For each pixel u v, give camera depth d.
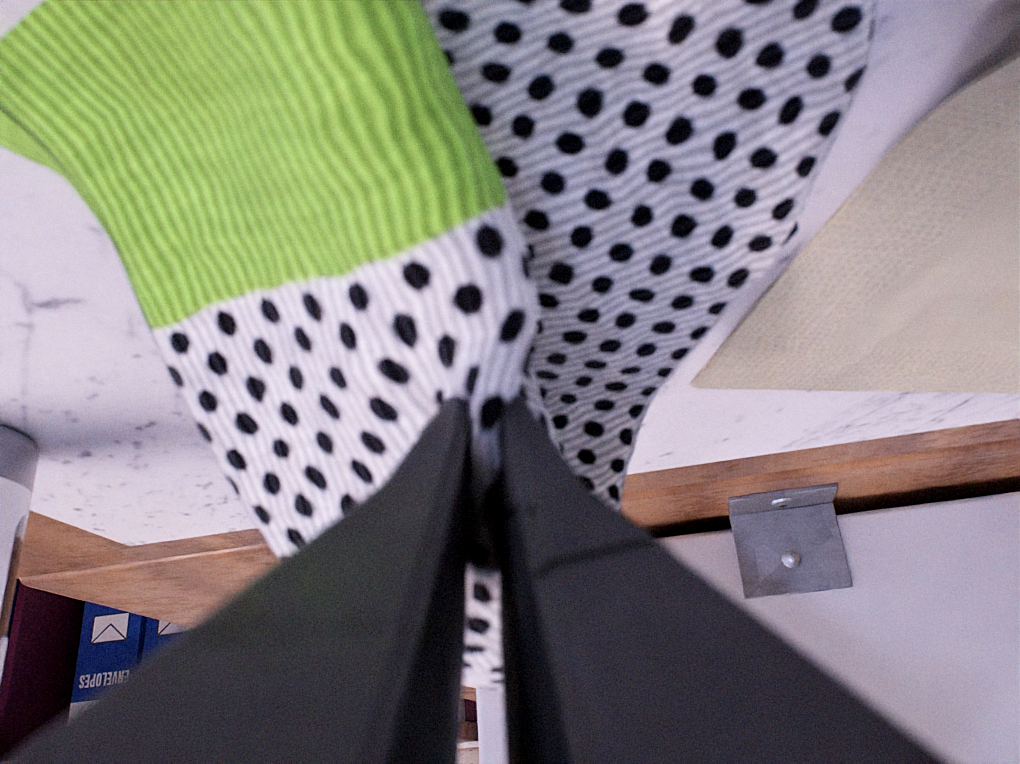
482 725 0.337
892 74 0.130
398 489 0.076
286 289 0.114
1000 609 0.310
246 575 0.386
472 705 1.163
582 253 0.137
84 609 1.469
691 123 0.123
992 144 0.143
